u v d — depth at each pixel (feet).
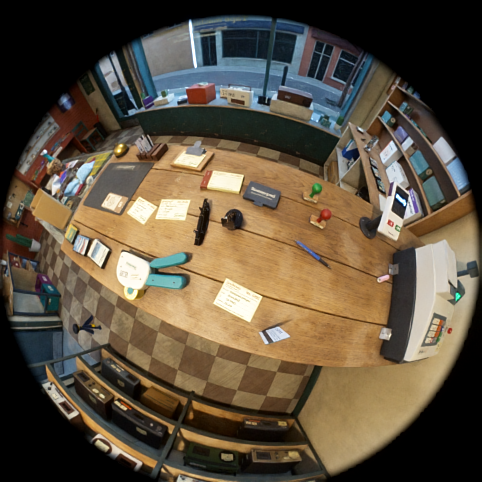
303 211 1.379
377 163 2.429
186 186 1.436
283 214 1.363
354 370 2.166
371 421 0.895
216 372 3.564
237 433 2.433
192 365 3.596
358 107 2.992
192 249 1.262
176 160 1.471
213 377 3.516
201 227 1.297
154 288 1.169
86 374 1.817
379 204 2.058
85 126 4.632
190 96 3.861
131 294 1.038
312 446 1.444
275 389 3.413
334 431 1.397
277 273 1.220
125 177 1.489
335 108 8.222
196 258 1.242
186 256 1.162
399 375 1.071
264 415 2.862
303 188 1.454
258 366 3.633
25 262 3.001
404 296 0.956
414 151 1.354
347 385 2.081
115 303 3.965
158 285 1.075
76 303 3.824
